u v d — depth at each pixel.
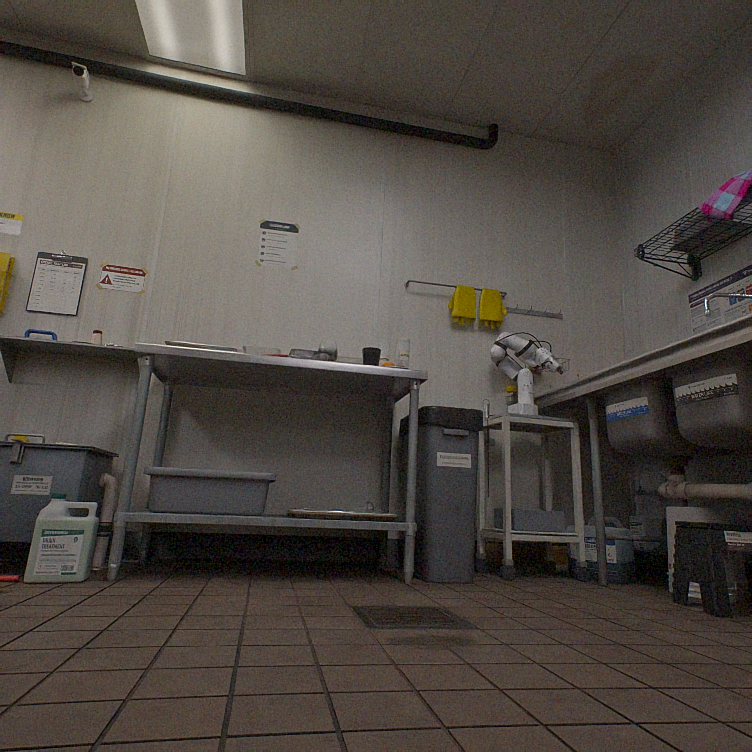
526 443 3.070
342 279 3.061
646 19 2.729
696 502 2.711
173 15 2.825
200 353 2.174
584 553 2.604
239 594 1.794
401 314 3.089
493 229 3.356
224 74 3.179
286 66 3.106
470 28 2.810
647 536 2.552
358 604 1.718
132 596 1.687
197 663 1.040
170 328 2.791
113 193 2.892
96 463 2.253
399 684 0.969
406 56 2.997
